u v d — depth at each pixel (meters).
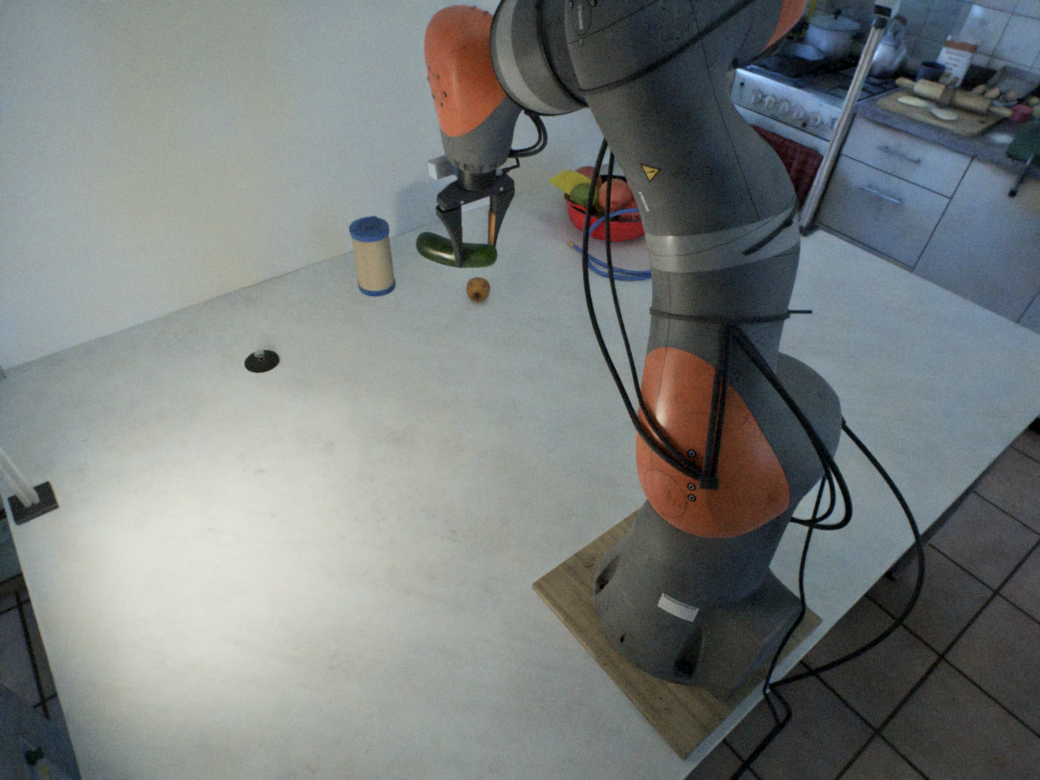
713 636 0.811
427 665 0.884
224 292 1.471
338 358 1.330
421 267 1.579
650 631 0.843
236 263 1.449
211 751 0.800
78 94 1.099
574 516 1.068
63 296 1.265
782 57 2.794
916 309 1.520
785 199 0.552
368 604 0.945
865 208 2.596
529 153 0.952
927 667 1.816
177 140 1.234
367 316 1.434
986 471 1.631
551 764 0.802
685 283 0.583
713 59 0.492
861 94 2.624
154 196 1.265
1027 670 1.819
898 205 2.491
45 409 1.202
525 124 1.738
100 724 0.818
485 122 0.859
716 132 0.510
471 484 1.109
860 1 2.839
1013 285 2.291
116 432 1.167
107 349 1.327
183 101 1.203
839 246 1.714
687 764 0.806
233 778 0.779
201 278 1.419
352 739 0.815
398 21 1.368
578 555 1.000
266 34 1.226
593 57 0.498
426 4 1.385
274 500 1.072
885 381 1.334
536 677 0.877
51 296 1.251
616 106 0.512
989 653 1.851
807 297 1.541
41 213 1.164
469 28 0.781
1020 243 2.223
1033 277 2.233
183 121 1.222
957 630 1.899
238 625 0.916
